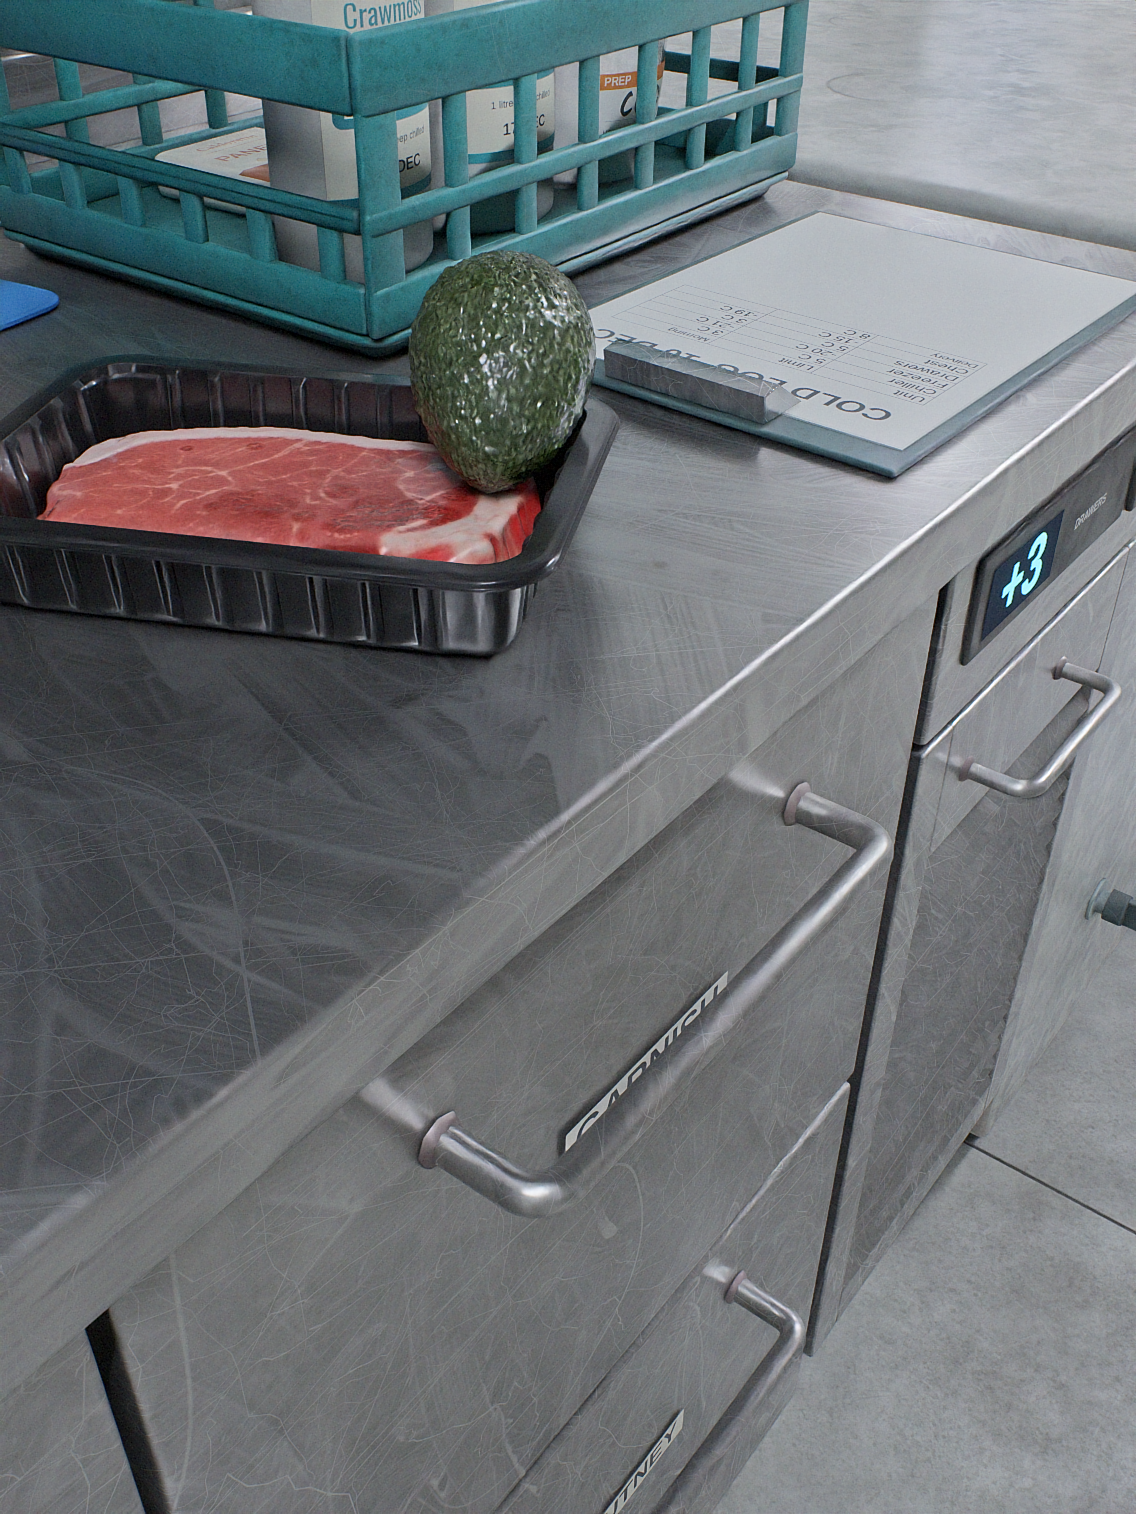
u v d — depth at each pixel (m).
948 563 0.617
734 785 0.551
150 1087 0.349
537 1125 0.525
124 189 0.759
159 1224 0.347
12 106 0.984
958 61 1.274
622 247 0.834
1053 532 0.765
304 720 0.473
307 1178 0.413
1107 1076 1.468
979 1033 1.108
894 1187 1.072
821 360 0.714
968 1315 1.250
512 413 0.515
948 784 0.794
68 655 0.503
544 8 0.709
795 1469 1.141
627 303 0.777
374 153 0.655
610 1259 0.633
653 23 0.782
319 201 0.682
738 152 0.899
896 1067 0.936
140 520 0.534
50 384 0.587
